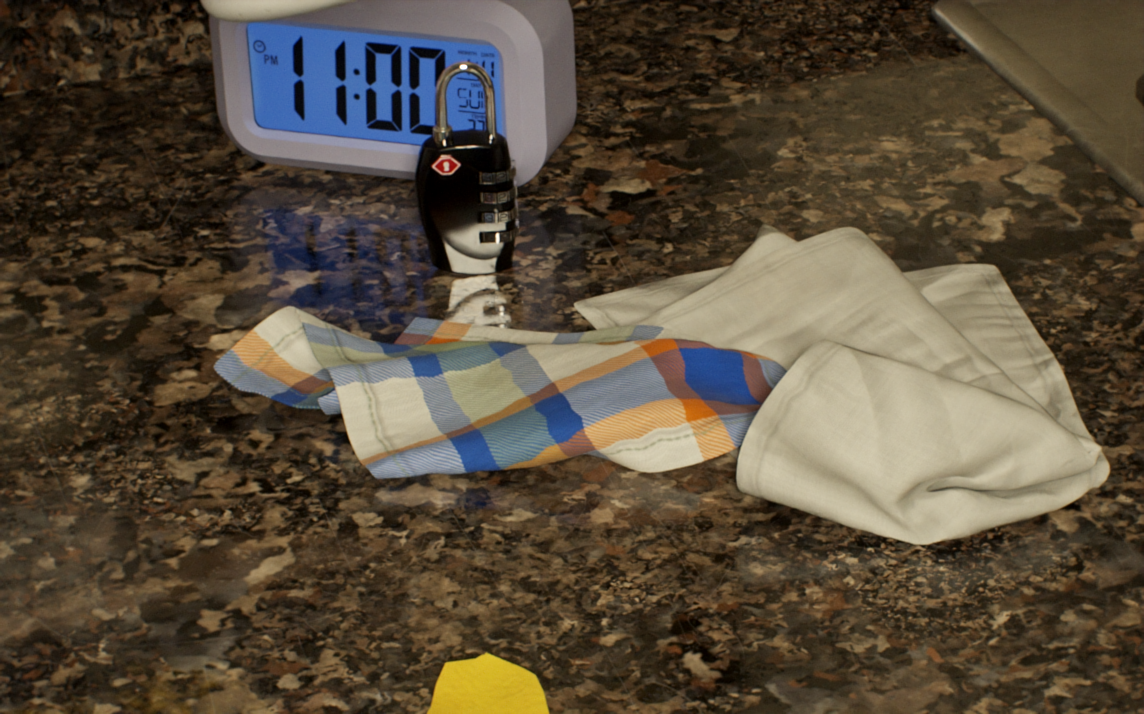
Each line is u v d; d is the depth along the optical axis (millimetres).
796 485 1042
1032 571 1024
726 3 1438
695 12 1430
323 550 1047
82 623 1013
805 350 1140
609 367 1102
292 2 807
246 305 1198
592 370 1104
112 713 970
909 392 1068
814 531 1049
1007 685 970
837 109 1336
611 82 1366
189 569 1039
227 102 1288
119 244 1245
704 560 1035
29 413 1131
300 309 1194
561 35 1262
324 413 1126
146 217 1265
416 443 1095
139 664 992
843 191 1268
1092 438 1096
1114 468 1078
